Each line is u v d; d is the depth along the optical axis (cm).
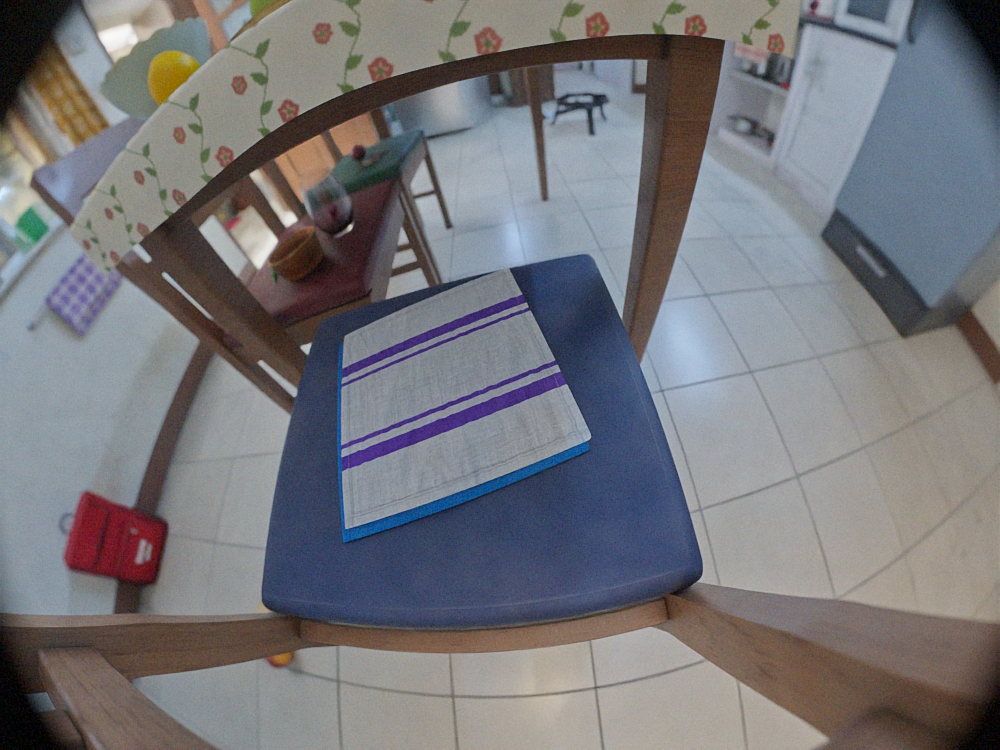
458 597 20.0
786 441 60.1
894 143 44.4
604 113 186.9
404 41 13.2
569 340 30.3
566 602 18.9
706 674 40.7
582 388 27.3
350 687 48.0
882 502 45.0
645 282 38.5
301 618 23.3
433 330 33.7
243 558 66.2
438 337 33.0
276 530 24.5
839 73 60.5
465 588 20.3
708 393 71.0
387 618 19.8
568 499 22.6
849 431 56.3
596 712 41.5
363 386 31.3
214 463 86.0
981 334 46.0
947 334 58.4
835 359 67.3
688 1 11.1
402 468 25.8
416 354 32.3
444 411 28.1
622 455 23.6
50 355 40.7
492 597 19.7
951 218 33.8
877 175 55.8
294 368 45.5
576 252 107.0
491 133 205.7
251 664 50.1
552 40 13.9
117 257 17.2
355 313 38.8
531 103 94.3
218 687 45.6
